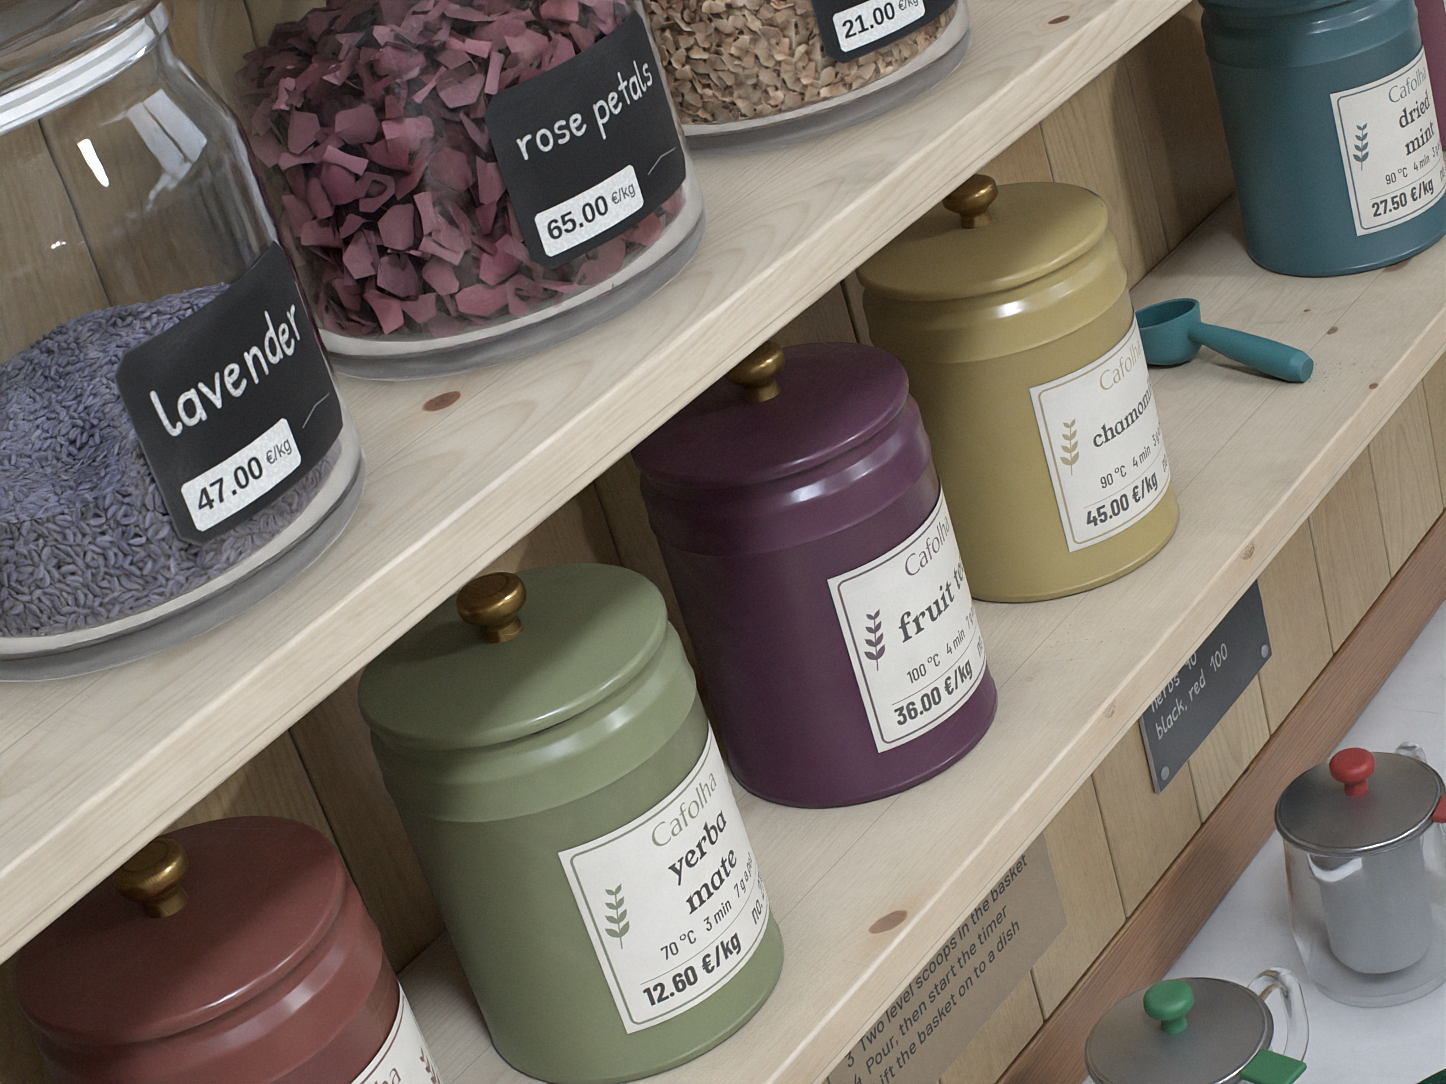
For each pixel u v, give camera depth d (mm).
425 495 768
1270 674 1578
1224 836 1546
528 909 880
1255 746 1571
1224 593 1118
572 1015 901
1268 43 1293
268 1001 760
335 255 848
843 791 1030
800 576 984
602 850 870
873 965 937
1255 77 1309
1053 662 1087
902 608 1002
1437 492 1756
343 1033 778
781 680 1009
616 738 860
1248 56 1305
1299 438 1200
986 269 1072
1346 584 1652
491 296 833
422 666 892
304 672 710
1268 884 1556
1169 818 1494
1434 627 1753
